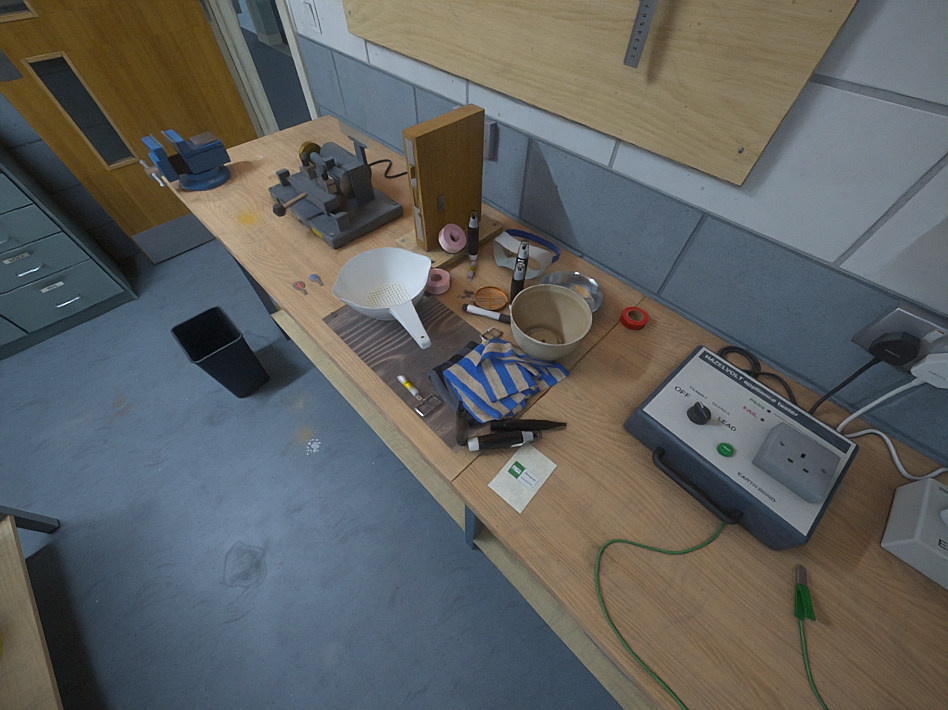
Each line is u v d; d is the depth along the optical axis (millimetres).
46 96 1621
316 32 1267
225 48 1971
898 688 486
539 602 1120
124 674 1175
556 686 1166
